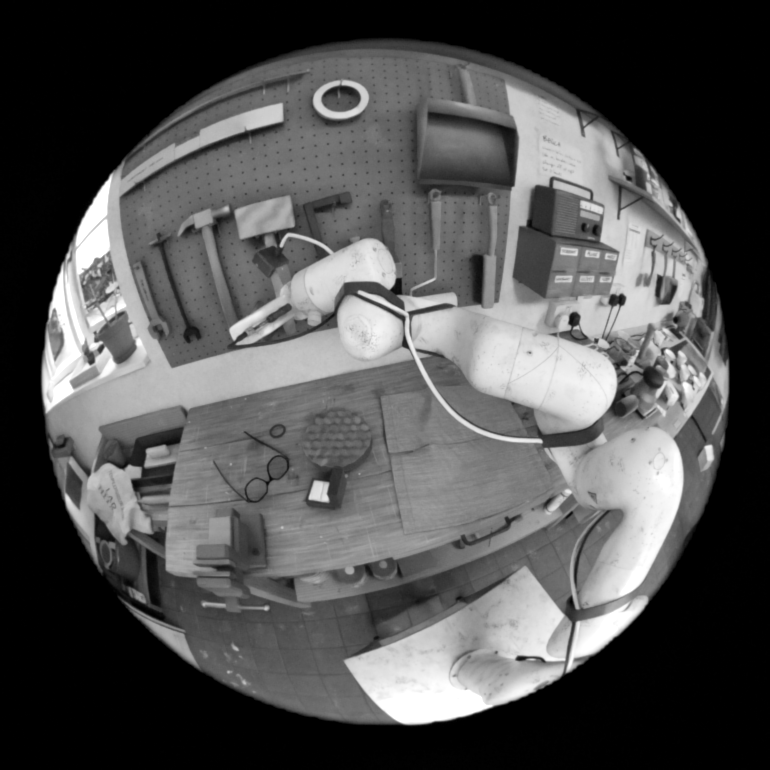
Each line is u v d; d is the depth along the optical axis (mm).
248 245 509
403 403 700
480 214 590
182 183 362
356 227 552
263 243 515
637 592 121
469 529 475
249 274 551
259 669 659
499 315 840
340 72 289
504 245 659
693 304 1133
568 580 949
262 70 224
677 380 843
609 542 194
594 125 390
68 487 448
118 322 520
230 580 305
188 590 938
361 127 404
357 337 319
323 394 742
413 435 624
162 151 262
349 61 265
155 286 480
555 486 498
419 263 644
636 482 171
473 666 275
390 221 527
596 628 123
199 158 341
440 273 675
